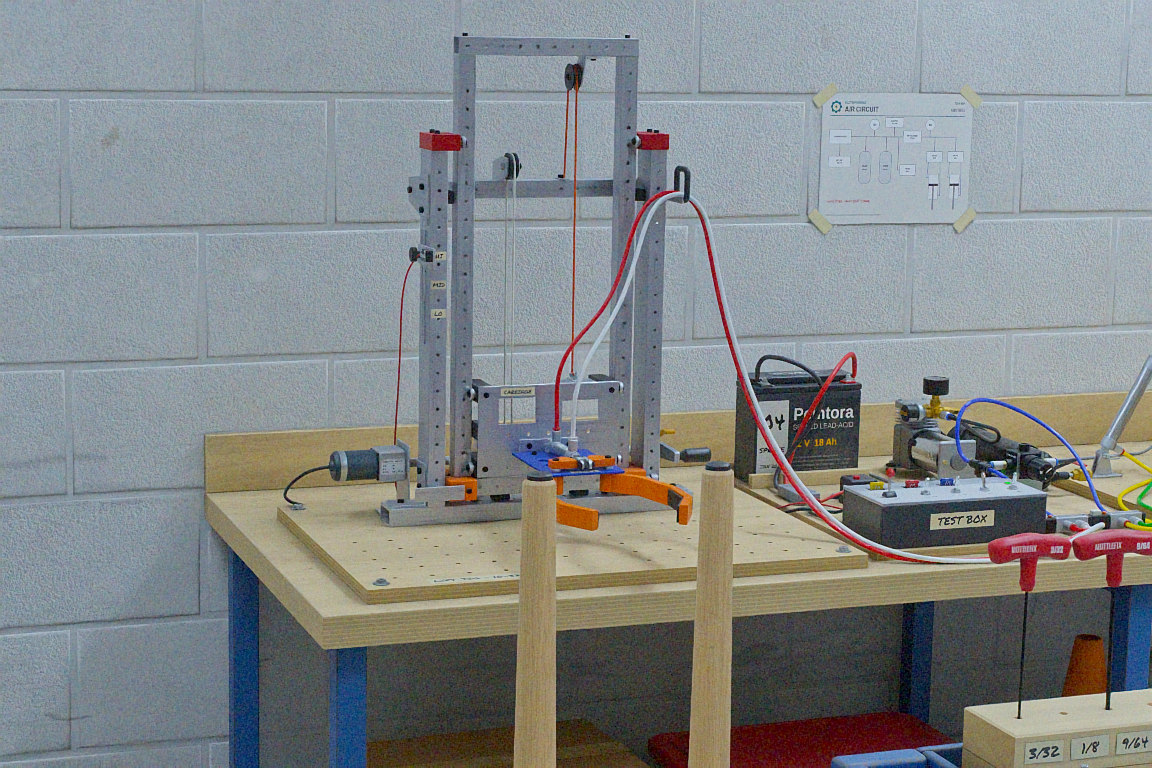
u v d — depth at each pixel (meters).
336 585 2.998
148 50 3.415
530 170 3.649
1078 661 3.849
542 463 3.208
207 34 3.441
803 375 3.623
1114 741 2.033
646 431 3.355
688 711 3.899
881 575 3.113
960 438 3.764
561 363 3.249
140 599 3.545
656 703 3.877
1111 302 4.058
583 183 3.336
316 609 2.885
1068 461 3.468
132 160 3.433
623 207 3.300
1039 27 3.919
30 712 3.515
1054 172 3.974
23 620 3.488
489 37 3.191
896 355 3.926
